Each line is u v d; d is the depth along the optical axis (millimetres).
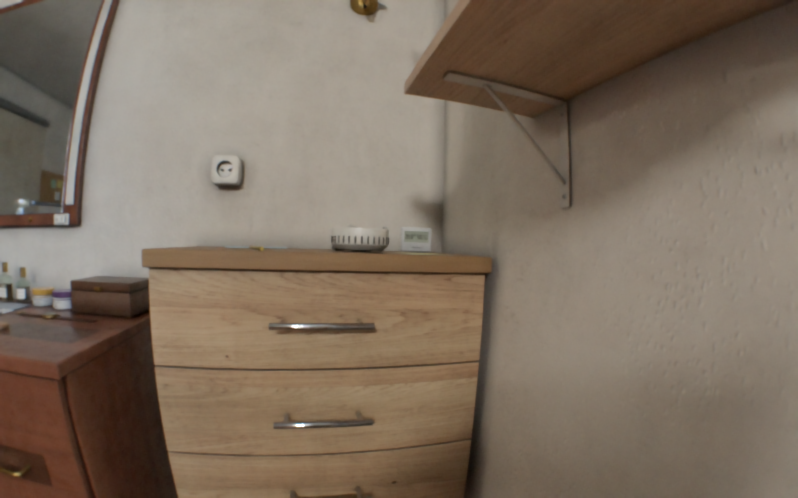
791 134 158
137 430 552
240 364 548
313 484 590
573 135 432
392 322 607
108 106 686
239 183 780
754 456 176
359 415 582
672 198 288
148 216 739
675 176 282
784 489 139
